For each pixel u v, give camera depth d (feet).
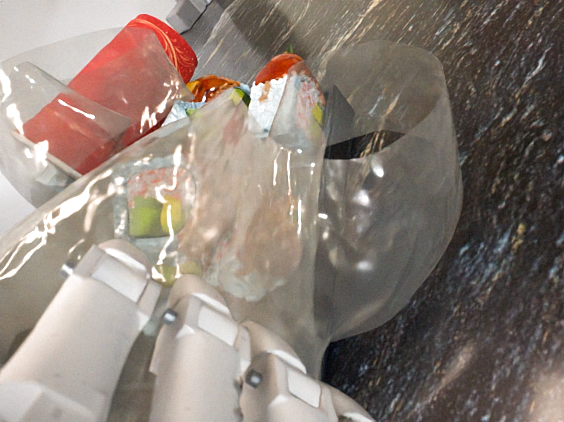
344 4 1.204
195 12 1.982
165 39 0.951
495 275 0.544
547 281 0.504
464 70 0.779
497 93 0.705
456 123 0.721
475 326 0.524
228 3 1.852
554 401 0.437
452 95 0.763
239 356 0.275
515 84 0.693
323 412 0.279
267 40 1.380
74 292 0.226
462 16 0.868
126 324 0.229
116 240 0.334
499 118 0.675
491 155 0.646
